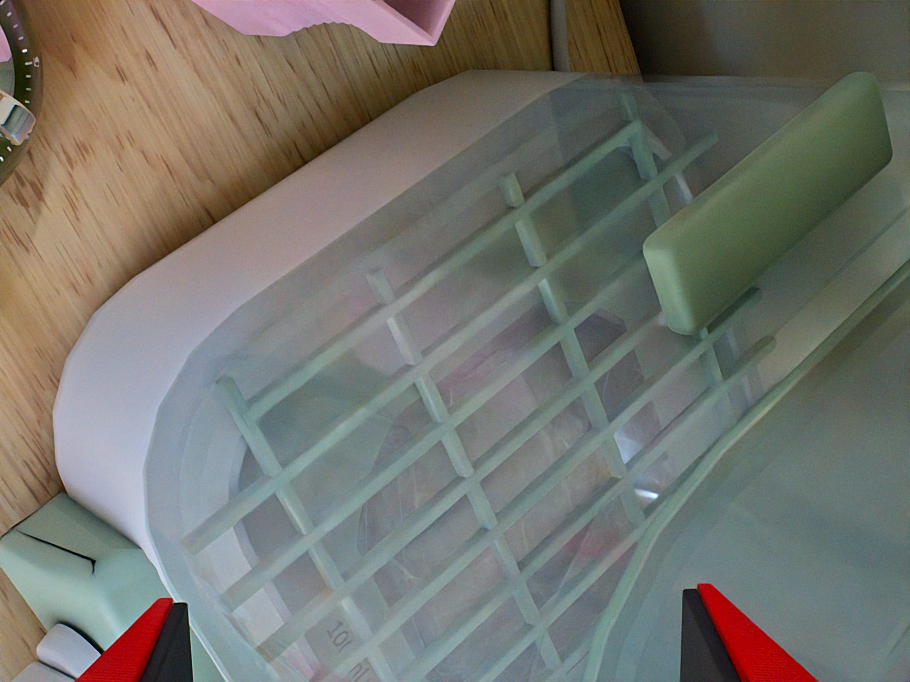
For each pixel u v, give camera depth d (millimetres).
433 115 411
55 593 357
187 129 406
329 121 437
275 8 380
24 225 379
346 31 435
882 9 440
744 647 152
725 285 246
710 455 213
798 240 258
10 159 343
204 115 408
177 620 164
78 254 391
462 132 388
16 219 378
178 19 397
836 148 259
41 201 381
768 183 248
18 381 387
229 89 412
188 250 388
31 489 396
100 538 352
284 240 367
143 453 335
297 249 358
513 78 418
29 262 382
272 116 424
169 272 378
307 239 362
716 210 241
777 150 250
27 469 394
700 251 239
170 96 400
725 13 493
